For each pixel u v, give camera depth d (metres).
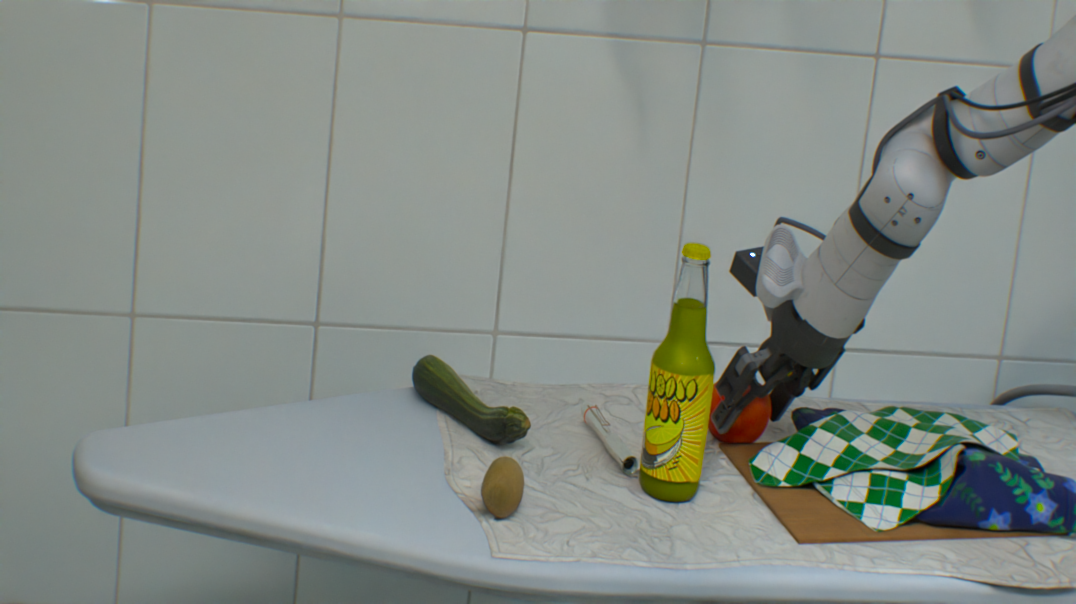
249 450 2.584
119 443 2.561
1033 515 2.619
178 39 2.772
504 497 2.494
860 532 2.579
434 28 2.821
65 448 2.885
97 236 2.820
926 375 3.057
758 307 2.991
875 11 2.910
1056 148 3.001
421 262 2.898
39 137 2.776
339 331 2.904
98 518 2.917
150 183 2.813
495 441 2.658
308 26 2.794
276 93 2.810
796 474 2.658
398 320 2.913
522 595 2.460
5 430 2.866
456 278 2.911
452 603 3.030
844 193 2.968
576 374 2.973
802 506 2.616
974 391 3.075
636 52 2.872
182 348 2.876
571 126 2.883
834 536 2.563
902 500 2.618
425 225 2.886
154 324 2.861
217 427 2.623
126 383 2.876
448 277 2.909
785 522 2.578
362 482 2.551
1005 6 2.937
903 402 2.909
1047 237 3.033
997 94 2.424
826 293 2.579
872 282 2.562
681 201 2.934
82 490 2.508
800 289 2.599
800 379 2.690
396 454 2.619
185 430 2.607
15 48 2.743
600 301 2.952
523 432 2.640
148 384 2.881
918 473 2.663
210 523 2.481
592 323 2.958
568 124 2.882
